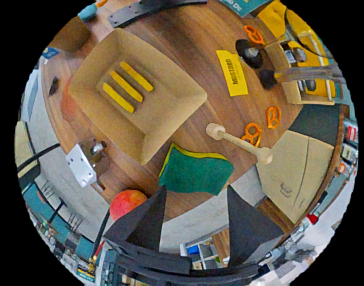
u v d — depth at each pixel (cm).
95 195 96.4
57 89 7.7
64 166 76.1
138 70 11.5
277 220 96.5
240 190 127.6
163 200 10.4
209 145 16.8
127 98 12.6
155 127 14.2
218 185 16.5
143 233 5.8
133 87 12.2
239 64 13.0
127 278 72.7
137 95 11.6
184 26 9.7
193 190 15.9
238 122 16.4
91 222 113.7
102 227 60.0
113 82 11.3
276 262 144.9
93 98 10.0
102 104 11.0
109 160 14.9
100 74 9.9
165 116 13.9
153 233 7.2
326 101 5.9
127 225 5.2
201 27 10.0
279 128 18.5
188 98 12.4
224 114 15.6
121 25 6.9
